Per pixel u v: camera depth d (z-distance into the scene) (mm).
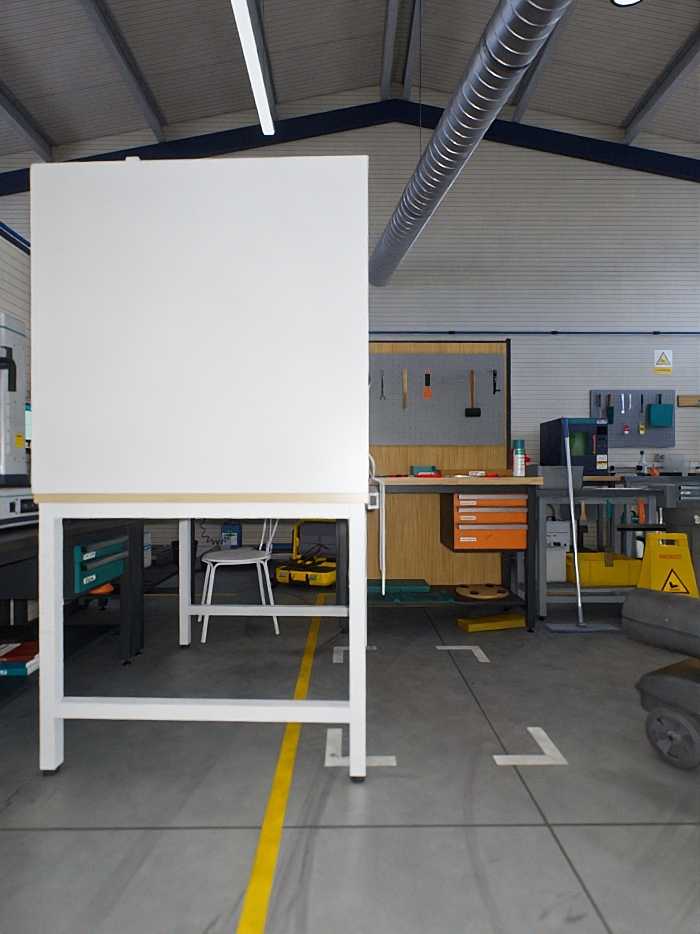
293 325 1438
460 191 5322
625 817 1304
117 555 2233
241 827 1269
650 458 5352
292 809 1338
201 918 1009
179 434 1451
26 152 5273
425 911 1024
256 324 1442
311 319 1436
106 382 1459
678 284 5349
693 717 1530
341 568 2818
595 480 4542
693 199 5347
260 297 1441
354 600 1450
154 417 1454
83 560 1986
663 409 5273
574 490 3033
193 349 1449
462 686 2113
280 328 1439
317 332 1435
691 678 1566
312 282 1436
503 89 2594
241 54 4626
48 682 1484
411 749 1629
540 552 3062
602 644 2633
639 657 2445
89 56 4352
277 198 1438
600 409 5326
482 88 2613
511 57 2398
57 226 1462
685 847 1199
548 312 5335
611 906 1036
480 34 4588
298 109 5301
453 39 4690
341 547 2818
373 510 3341
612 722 1805
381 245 4565
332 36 4624
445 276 5322
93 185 1458
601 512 5192
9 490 1661
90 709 1480
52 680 1484
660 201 5344
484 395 3328
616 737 1702
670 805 1352
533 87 4791
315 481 1437
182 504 1468
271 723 1801
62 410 1464
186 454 1451
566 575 3289
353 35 4658
